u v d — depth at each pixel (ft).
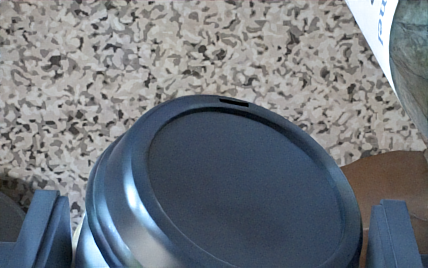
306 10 1.231
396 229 0.663
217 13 1.228
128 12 1.223
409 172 1.255
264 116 0.757
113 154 0.697
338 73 1.270
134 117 1.285
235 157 0.722
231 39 1.244
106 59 1.248
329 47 1.254
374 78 1.275
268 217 0.692
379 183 1.247
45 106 1.273
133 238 0.645
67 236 0.709
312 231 0.700
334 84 1.277
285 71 1.266
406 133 1.312
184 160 0.699
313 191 0.730
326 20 1.238
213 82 1.268
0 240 1.341
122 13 1.223
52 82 1.259
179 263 0.630
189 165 0.698
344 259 0.682
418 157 1.290
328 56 1.259
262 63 1.260
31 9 1.216
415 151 1.311
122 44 1.240
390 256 0.642
